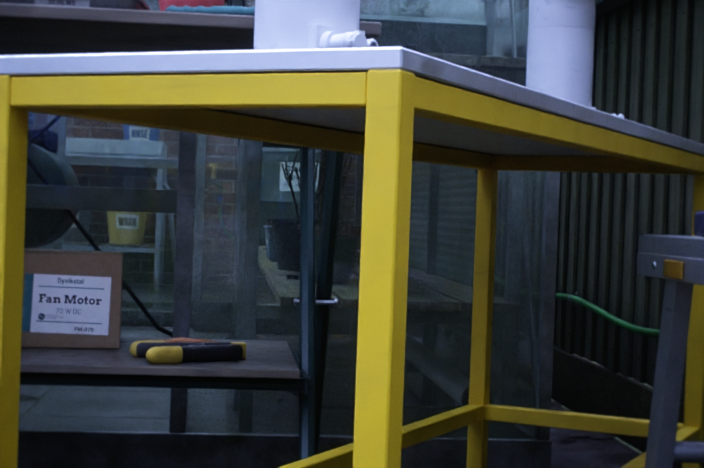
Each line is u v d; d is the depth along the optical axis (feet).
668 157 5.632
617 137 4.842
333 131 5.292
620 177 10.294
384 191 3.049
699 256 4.577
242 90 3.217
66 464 7.256
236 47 6.115
